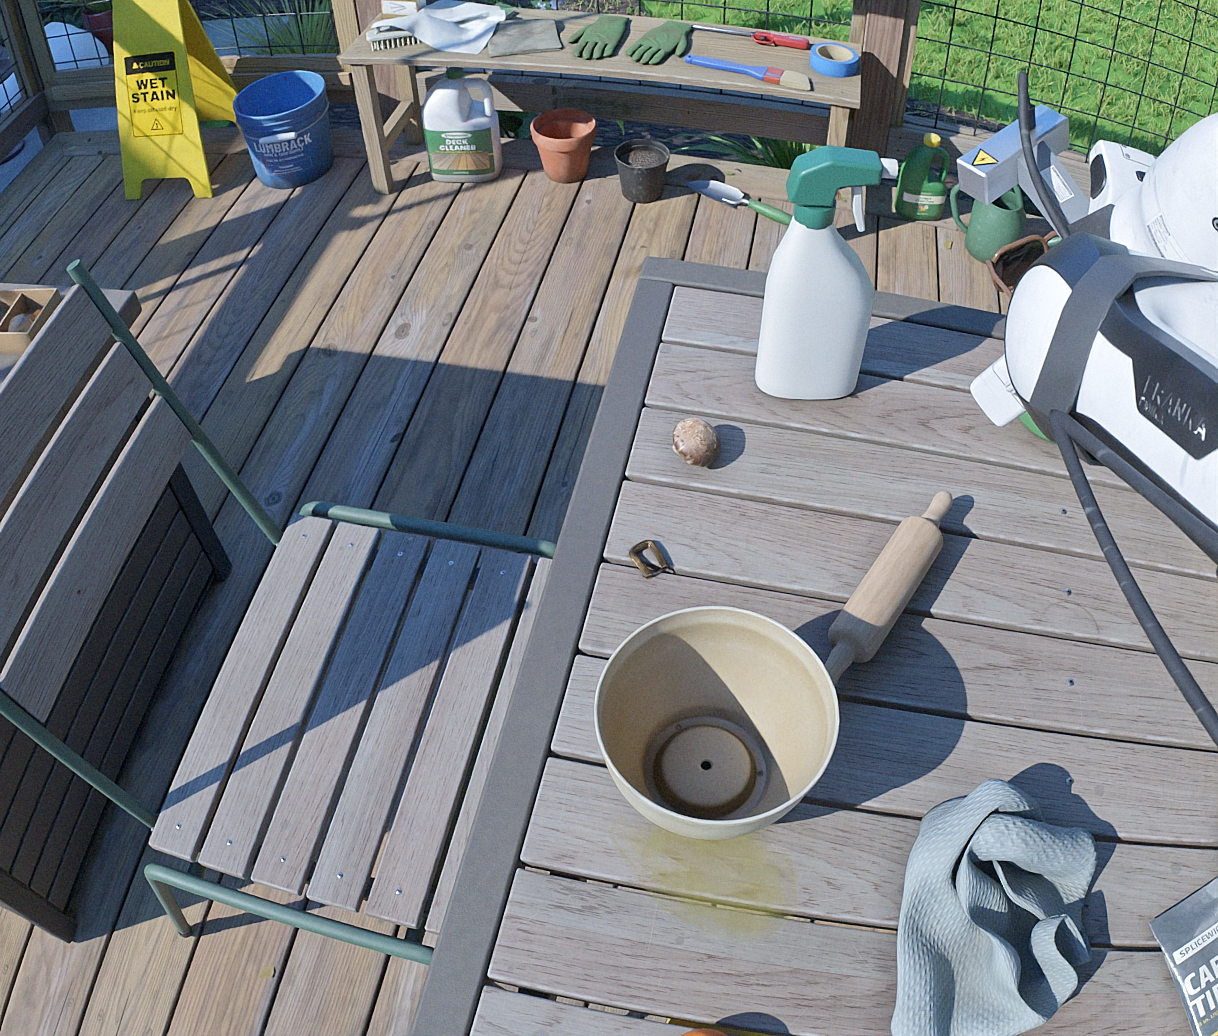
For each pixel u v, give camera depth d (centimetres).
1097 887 67.3
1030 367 43.1
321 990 133.8
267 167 243.7
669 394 98.4
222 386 207.7
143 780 153.8
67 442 95.1
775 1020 63.7
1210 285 40.0
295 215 241.9
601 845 72.2
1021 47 377.0
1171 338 34.9
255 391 205.1
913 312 104.8
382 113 259.9
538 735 77.6
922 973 62.5
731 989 65.3
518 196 241.6
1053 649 80.0
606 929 68.4
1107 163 53.0
